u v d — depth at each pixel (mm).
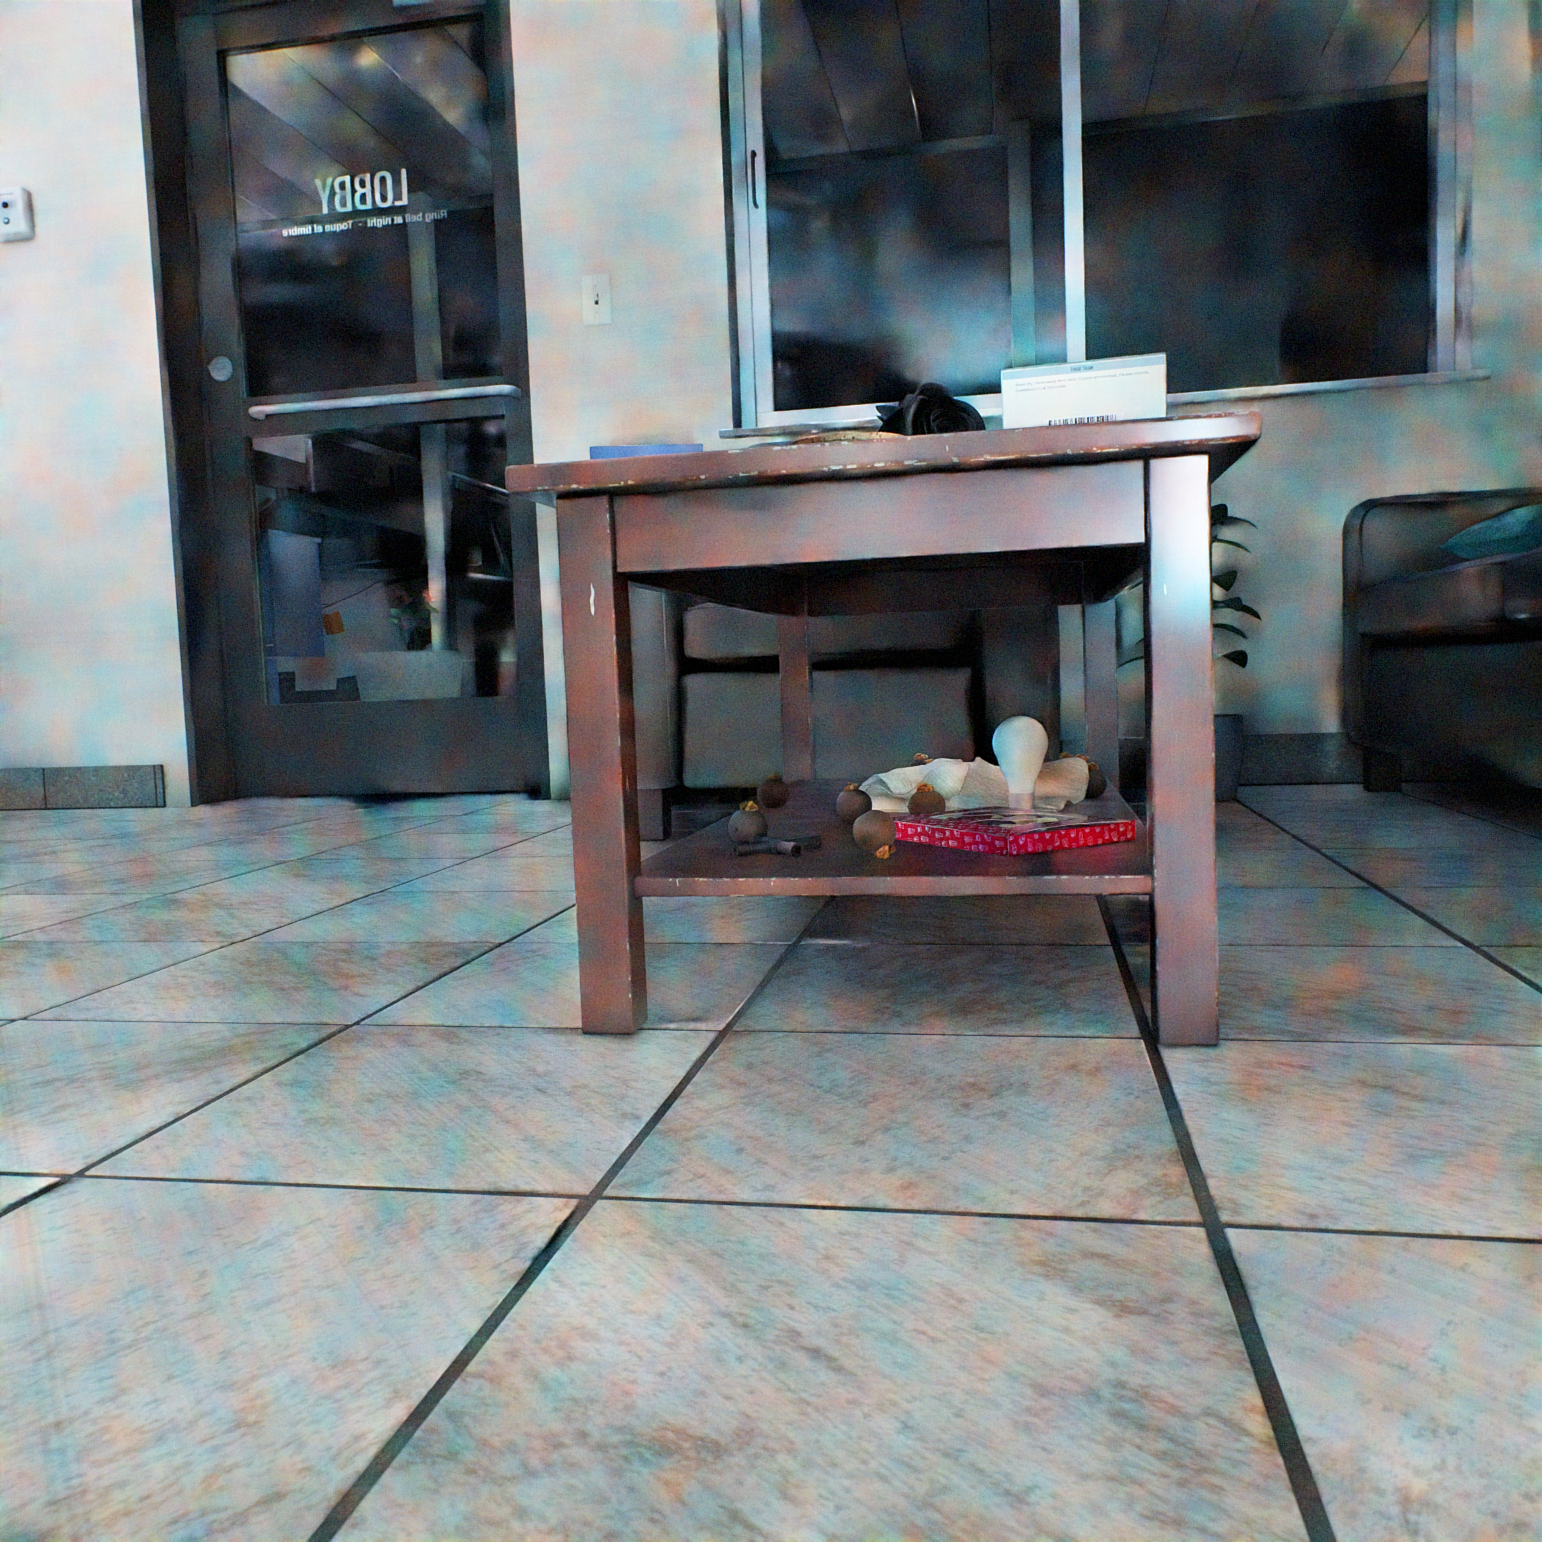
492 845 2315
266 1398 527
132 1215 719
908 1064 936
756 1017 1081
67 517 3377
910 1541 426
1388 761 2610
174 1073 986
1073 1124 803
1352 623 2593
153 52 3265
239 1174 774
